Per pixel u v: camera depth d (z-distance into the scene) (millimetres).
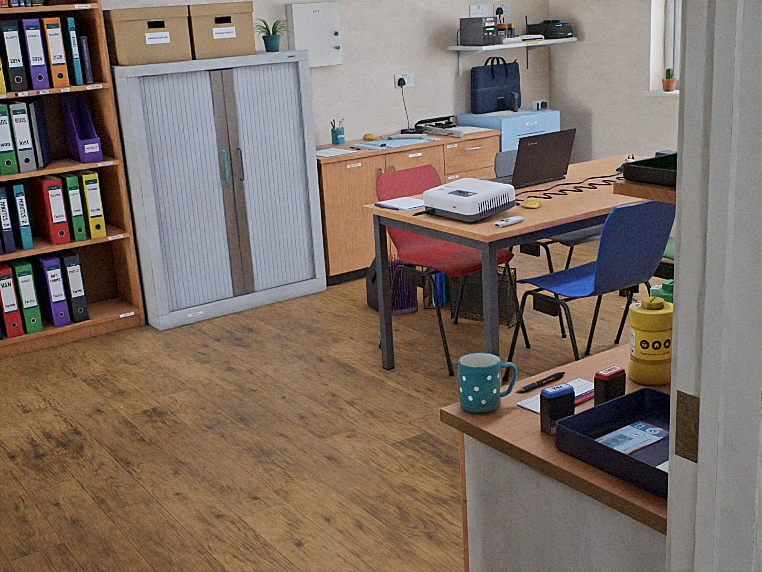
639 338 1902
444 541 2863
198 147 4870
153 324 5000
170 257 4909
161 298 4901
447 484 3196
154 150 4743
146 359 4539
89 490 3310
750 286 1108
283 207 5217
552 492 1659
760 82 1043
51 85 4584
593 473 1585
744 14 1042
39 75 4505
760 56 1036
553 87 6729
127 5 4989
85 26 4780
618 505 1514
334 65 5752
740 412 1158
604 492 1535
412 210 3887
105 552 2919
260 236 5174
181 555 2877
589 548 1609
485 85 6252
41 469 3489
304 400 3951
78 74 4613
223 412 3884
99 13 4584
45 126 4793
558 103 6722
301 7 5457
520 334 4555
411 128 6046
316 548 2869
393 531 2934
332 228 5403
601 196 3923
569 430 1634
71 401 4095
